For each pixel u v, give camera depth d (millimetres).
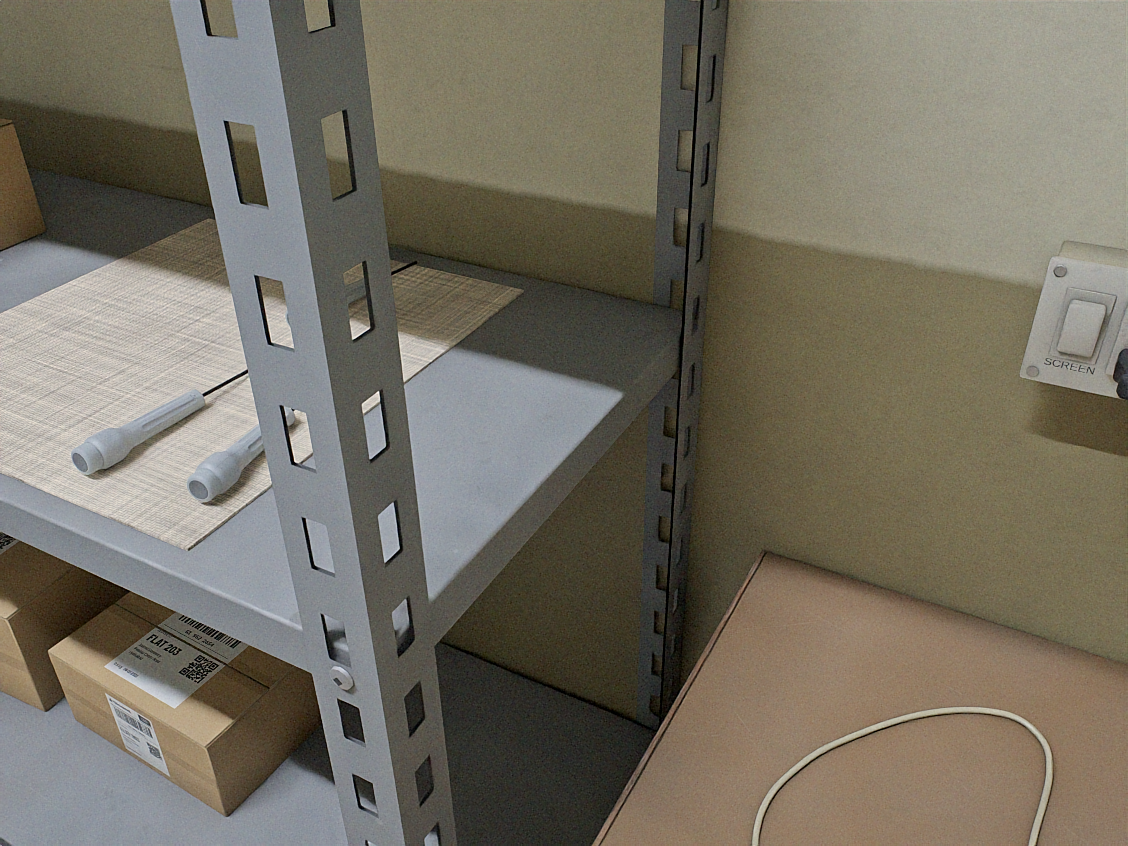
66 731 916
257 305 333
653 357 621
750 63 581
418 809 475
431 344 637
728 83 593
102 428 561
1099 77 500
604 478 797
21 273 744
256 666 858
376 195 331
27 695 933
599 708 928
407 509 398
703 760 591
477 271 733
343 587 391
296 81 286
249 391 592
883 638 671
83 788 864
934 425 636
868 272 608
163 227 815
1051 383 549
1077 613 652
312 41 288
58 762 887
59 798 856
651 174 647
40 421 568
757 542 753
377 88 719
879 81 552
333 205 313
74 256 769
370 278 339
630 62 617
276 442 366
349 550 376
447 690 949
